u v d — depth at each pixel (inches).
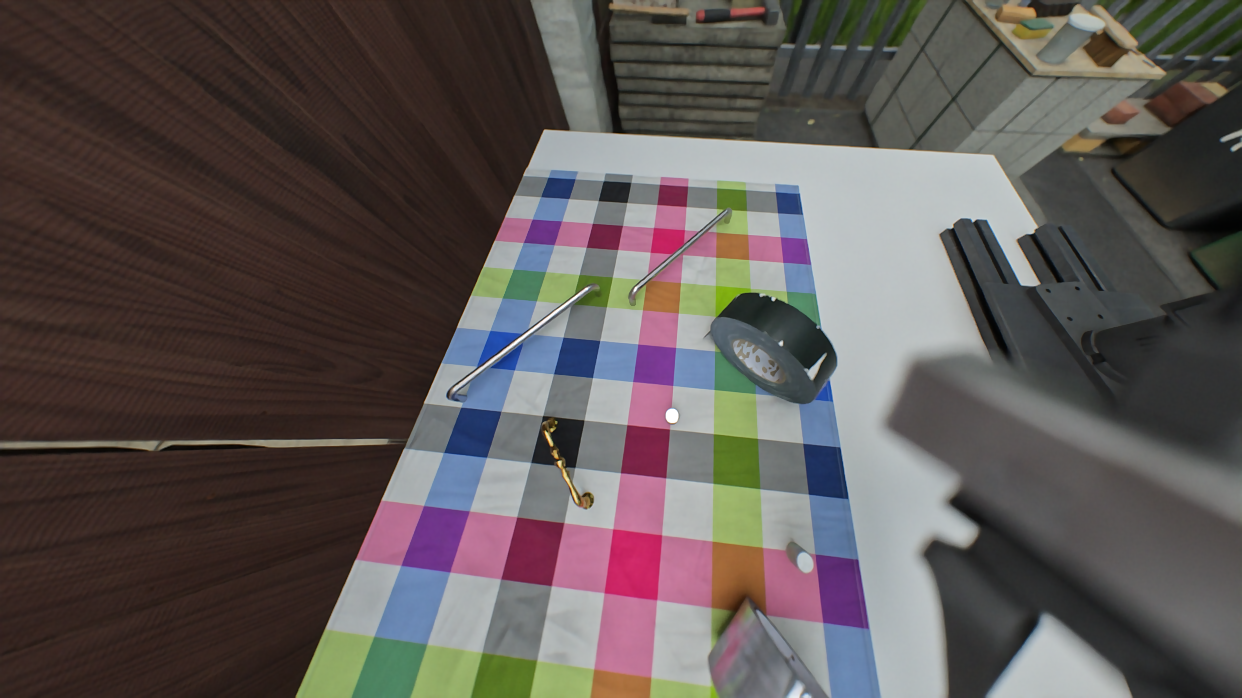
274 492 13.59
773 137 72.49
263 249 12.74
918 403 2.69
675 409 13.02
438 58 21.09
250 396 12.63
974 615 3.04
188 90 10.54
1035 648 10.36
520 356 15.21
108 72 9.06
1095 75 37.78
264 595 13.47
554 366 14.96
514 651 10.40
